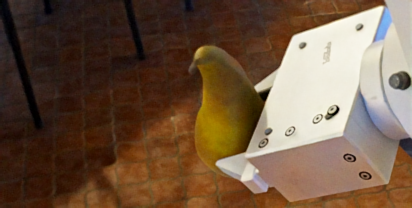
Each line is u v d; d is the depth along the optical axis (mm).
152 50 2412
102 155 2062
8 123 2148
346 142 478
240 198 1961
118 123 2159
